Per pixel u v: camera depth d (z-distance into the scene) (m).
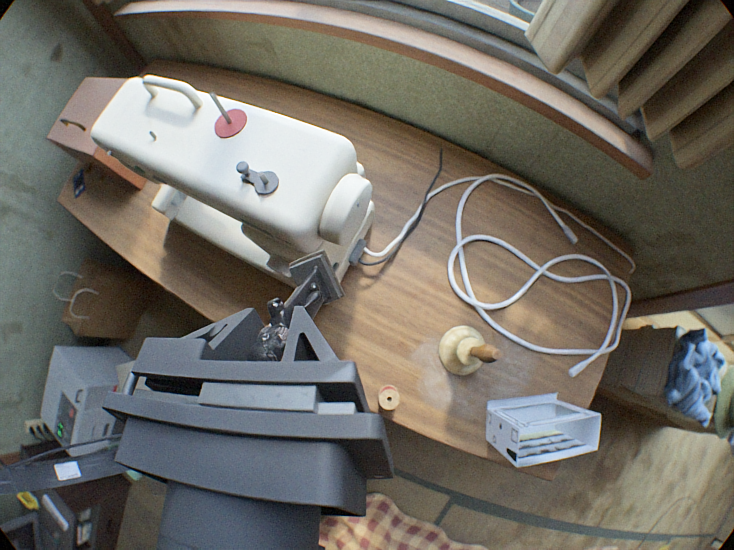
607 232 0.550
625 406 1.124
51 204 0.736
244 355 0.135
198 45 0.609
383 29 0.379
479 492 1.092
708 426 0.672
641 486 1.022
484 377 0.508
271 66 0.615
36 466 0.199
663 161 0.336
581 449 0.363
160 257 0.565
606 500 1.030
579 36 0.222
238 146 0.284
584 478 1.069
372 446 0.082
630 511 0.996
